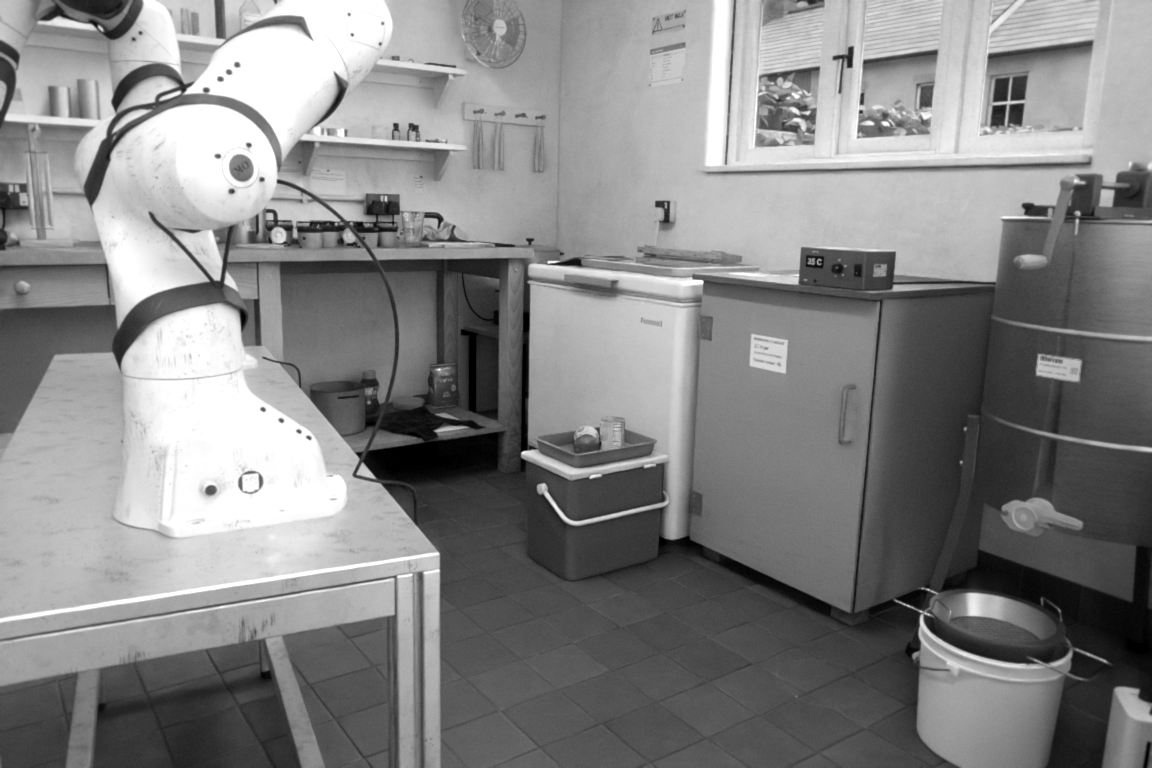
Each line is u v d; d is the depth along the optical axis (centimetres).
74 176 303.5
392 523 85.7
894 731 183.6
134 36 144.4
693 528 270.7
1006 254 186.6
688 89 340.6
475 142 382.7
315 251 290.1
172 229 84.9
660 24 349.9
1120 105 217.7
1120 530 170.7
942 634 174.9
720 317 253.2
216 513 84.2
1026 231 179.0
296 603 74.1
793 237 305.0
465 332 398.5
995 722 166.5
